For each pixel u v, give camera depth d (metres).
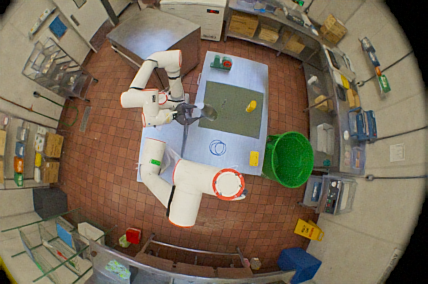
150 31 1.383
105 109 2.168
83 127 2.124
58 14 0.883
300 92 2.205
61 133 2.117
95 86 2.246
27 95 1.057
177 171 0.362
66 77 1.793
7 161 0.735
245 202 1.945
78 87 1.928
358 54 0.945
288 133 1.329
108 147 2.071
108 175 2.006
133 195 1.964
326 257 1.077
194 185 0.351
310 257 1.308
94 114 2.159
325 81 2.004
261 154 1.151
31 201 1.219
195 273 1.104
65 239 1.133
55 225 1.375
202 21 1.884
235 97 1.222
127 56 1.473
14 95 0.756
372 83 0.811
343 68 1.174
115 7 2.235
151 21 1.419
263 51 2.334
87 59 2.309
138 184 1.990
